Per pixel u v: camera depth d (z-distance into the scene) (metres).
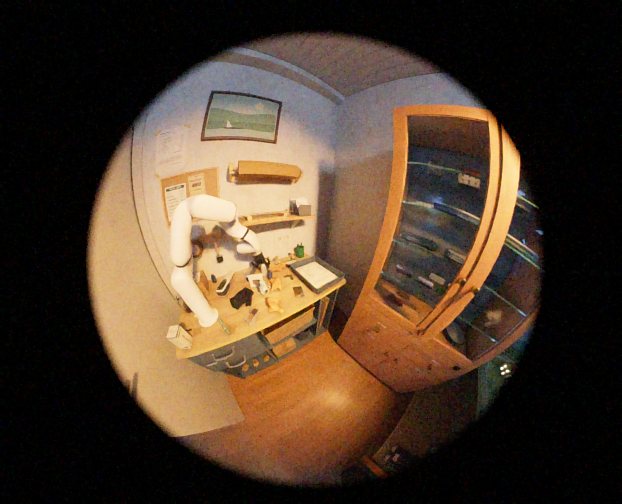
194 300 0.304
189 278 0.281
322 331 1.154
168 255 0.383
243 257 0.793
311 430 0.294
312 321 0.893
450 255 0.305
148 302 0.191
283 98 0.326
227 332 0.354
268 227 0.832
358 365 0.847
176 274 0.233
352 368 0.825
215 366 0.341
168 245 0.369
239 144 0.413
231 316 0.449
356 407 0.465
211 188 0.446
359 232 0.972
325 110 0.534
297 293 0.643
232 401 0.358
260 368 0.714
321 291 0.656
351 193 0.905
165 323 0.269
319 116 0.555
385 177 0.630
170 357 0.177
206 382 0.302
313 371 0.807
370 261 0.961
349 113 0.528
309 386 0.671
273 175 0.586
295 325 0.762
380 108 0.340
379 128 0.459
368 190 0.775
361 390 0.609
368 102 0.357
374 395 0.539
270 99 0.288
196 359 0.253
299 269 0.860
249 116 0.319
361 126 0.542
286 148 0.607
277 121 0.433
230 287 0.622
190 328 0.311
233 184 0.532
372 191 0.753
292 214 0.836
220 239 0.613
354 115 0.514
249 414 0.331
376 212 0.790
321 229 1.206
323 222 1.181
